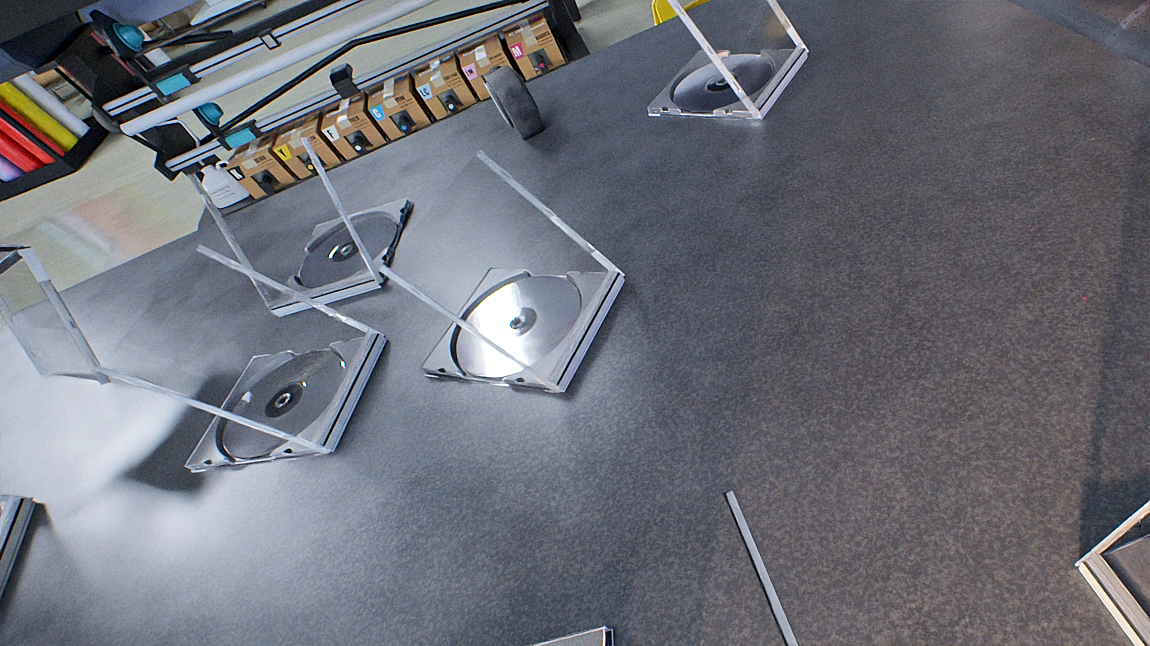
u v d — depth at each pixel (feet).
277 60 8.151
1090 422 1.150
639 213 1.921
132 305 2.420
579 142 2.290
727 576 1.151
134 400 2.013
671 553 1.207
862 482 1.194
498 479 1.429
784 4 2.548
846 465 1.225
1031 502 1.090
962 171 1.657
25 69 7.496
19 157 13.177
